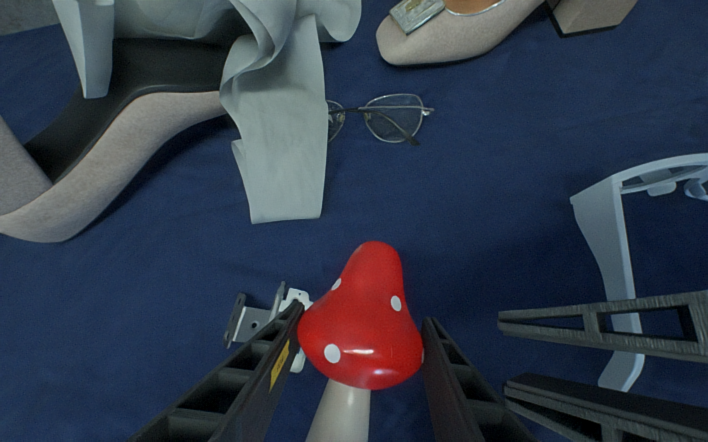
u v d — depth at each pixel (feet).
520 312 0.181
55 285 0.702
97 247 0.727
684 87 0.772
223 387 0.213
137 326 0.659
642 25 0.847
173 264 0.701
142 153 0.669
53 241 0.707
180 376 0.620
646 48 0.820
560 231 0.670
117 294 0.685
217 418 0.170
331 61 0.874
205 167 0.782
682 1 0.866
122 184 0.692
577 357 0.587
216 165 0.782
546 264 0.649
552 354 0.592
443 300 0.637
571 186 0.703
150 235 0.728
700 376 0.564
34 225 0.605
